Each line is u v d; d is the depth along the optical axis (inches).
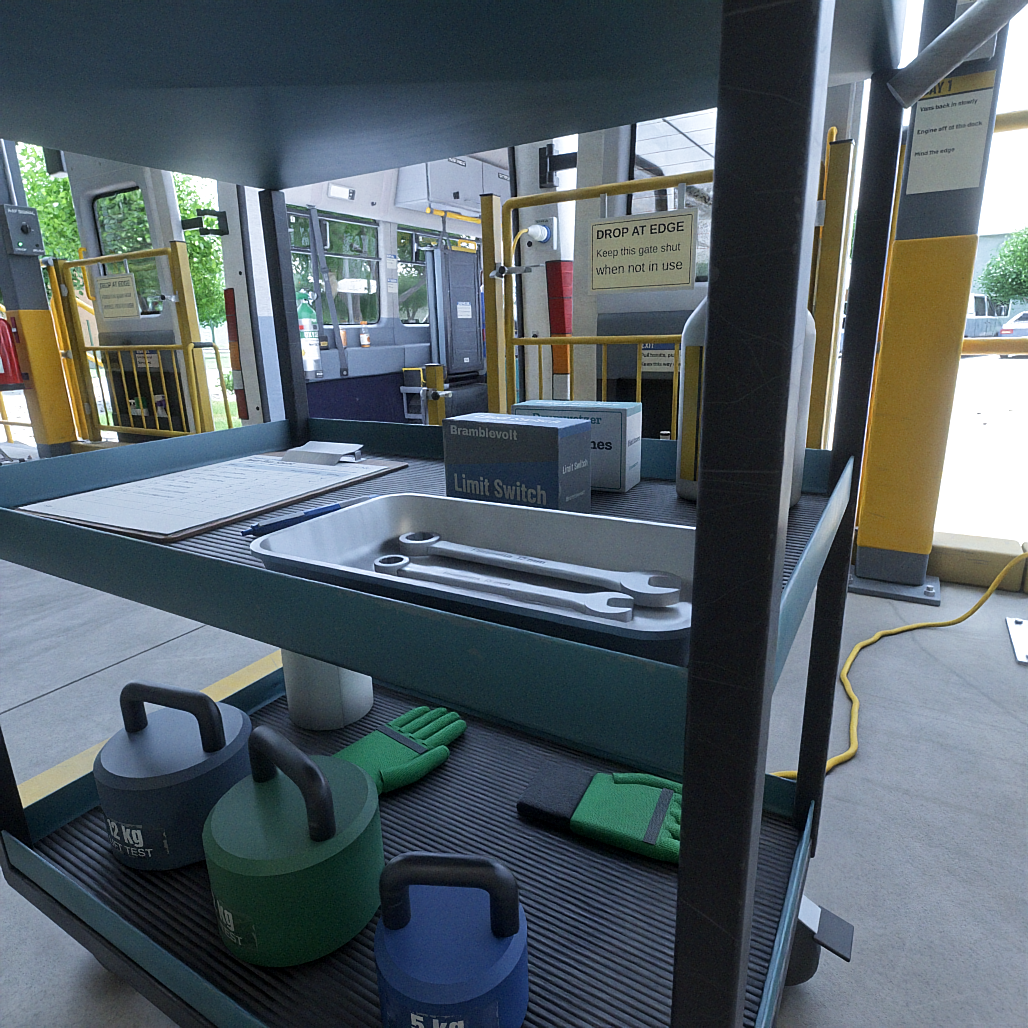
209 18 15.26
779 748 42.57
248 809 22.93
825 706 25.22
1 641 60.98
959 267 57.64
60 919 24.72
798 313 7.29
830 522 17.18
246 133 24.02
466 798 29.31
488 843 26.71
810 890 31.92
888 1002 26.60
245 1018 18.76
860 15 16.04
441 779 30.60
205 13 15.01
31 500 26.07
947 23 54.19
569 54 17.85
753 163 6.94
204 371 126.74
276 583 13.03
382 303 172.96
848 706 46.97
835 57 18.58
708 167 156.05
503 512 18.06
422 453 33.24
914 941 29.17
